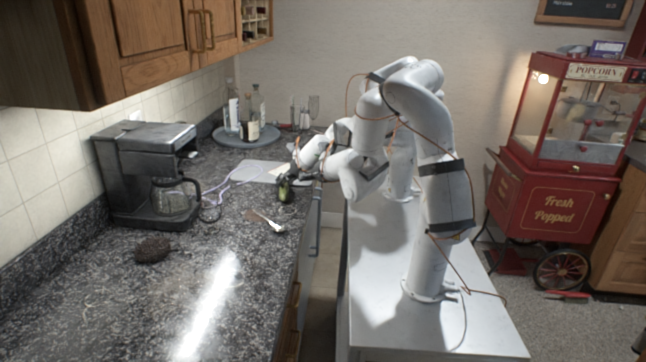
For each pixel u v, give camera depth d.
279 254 1.029
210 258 0.998
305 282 1.669
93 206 1.041
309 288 1.999
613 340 1.937
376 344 0.814
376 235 1.204
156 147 0.972
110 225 1.113
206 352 0.732
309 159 1.212
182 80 1.546
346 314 1.819
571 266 2.501
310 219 1.657
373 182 1.031
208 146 1.746
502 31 2.099
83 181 1.009
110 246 1.021
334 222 2.768
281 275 0.951
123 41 0.653
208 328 0.786
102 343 0.737
